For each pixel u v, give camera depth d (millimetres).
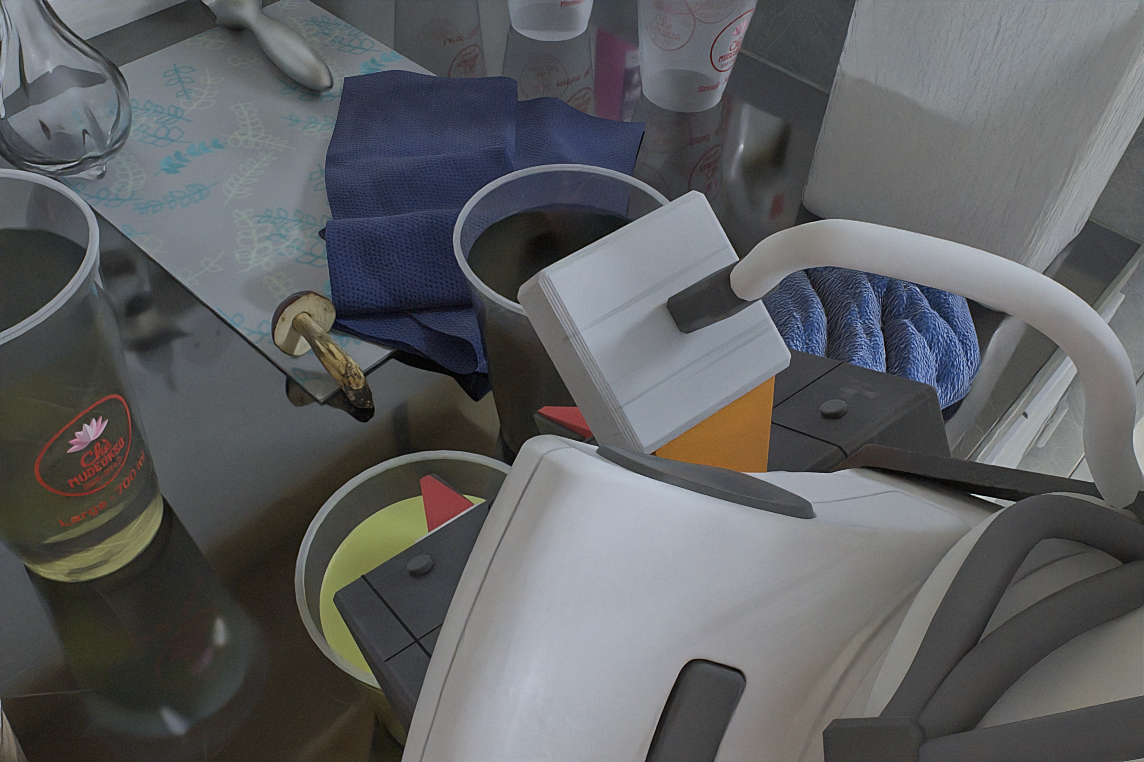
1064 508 133
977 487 178
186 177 596
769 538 137
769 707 139
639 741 135
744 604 137
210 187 591
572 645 132
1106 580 128
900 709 121
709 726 135
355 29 715
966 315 519
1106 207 711
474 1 755
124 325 518
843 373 248
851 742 119
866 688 136
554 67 700
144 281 540
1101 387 133
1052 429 718
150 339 512
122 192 584
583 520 131
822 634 140
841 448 219
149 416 479
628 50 719
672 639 135
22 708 383
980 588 125
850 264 133
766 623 138
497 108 648
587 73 697
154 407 483
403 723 240
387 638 214
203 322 522
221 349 510
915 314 499
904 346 488
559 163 602
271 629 410
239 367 503
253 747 378
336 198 565
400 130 617
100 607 413
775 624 138
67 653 399
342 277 515
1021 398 514
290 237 565
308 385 493
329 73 649
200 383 495
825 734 122
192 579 423
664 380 170
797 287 505
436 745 134
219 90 657
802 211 607
